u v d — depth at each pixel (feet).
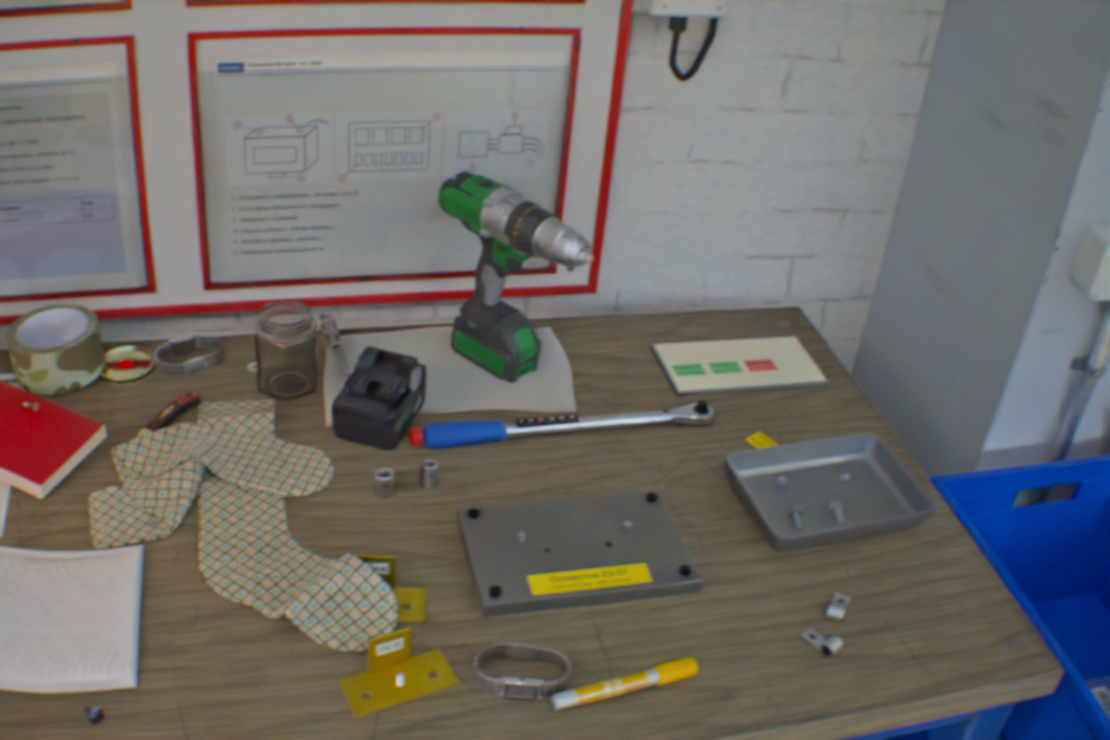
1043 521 4.773
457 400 4.429
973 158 4.615
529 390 4.525
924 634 3.576
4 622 3.180
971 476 4.481
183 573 3.533
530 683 3.203
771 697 3.321
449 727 3.141
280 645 3.331
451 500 3.948
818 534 3.814
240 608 3.437
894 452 4.388
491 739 3.119
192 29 3.992
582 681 3.324
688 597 3.649
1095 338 4.478
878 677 3.410
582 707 3.242
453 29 4.227
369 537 3.757
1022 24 4.183
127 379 4.323
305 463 4.015
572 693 3.220
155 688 3.140
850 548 3.903
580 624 3.515
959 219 4.759
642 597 3.622
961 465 4.865
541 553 3.691
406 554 3.707
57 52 3.909
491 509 3.848
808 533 3.804
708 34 4.537
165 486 3.778
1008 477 4.532
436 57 4.270
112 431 4.085
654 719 3.224
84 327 4.383
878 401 5.556
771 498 4.090
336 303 4.793
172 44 4.006
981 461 4.739
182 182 4.330
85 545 3.586
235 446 4.037
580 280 5.022
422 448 4.171
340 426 4.116
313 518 3.808
